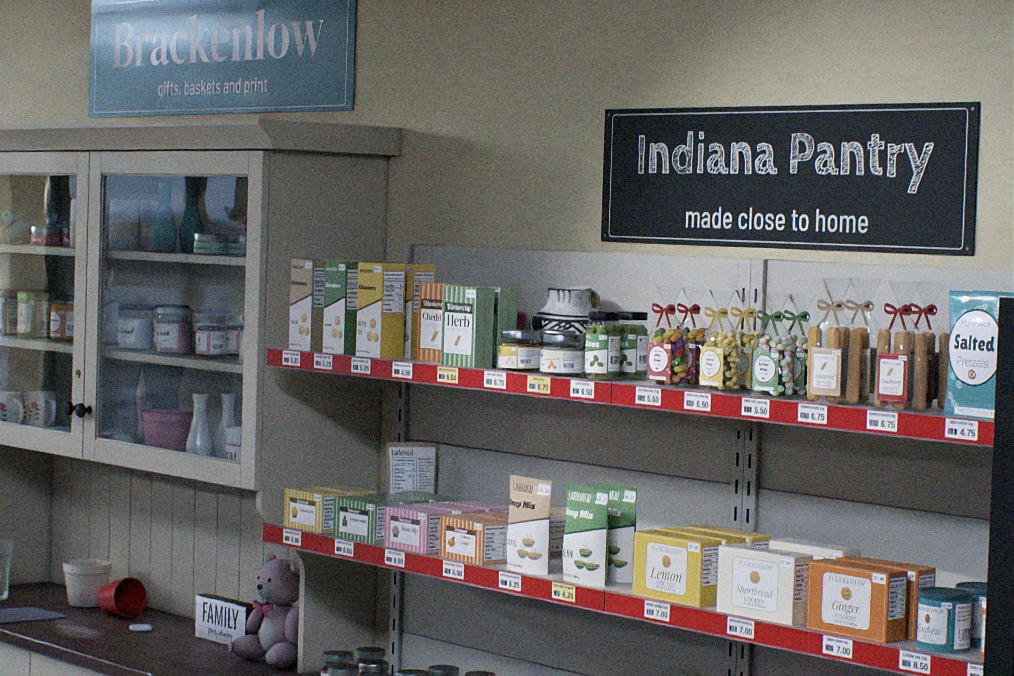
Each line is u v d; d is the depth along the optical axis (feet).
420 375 14.328
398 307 14.822
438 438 15.999
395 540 14.626
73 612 18.534
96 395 17.510
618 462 14.696
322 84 17.188
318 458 16.358
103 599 18.443
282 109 17.559
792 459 13.619
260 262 15.934
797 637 12.078
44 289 19.831
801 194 13.753
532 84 15.509
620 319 13.475
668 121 14.558
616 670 14.726
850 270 13.281
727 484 14.006
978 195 12.817
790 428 13.629
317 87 17.234
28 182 19.666
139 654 16.864
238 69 17.978
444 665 15.372
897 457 13.041
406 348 14.923
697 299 14.174
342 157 16.348
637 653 14.585
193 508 18.388
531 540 13.727
